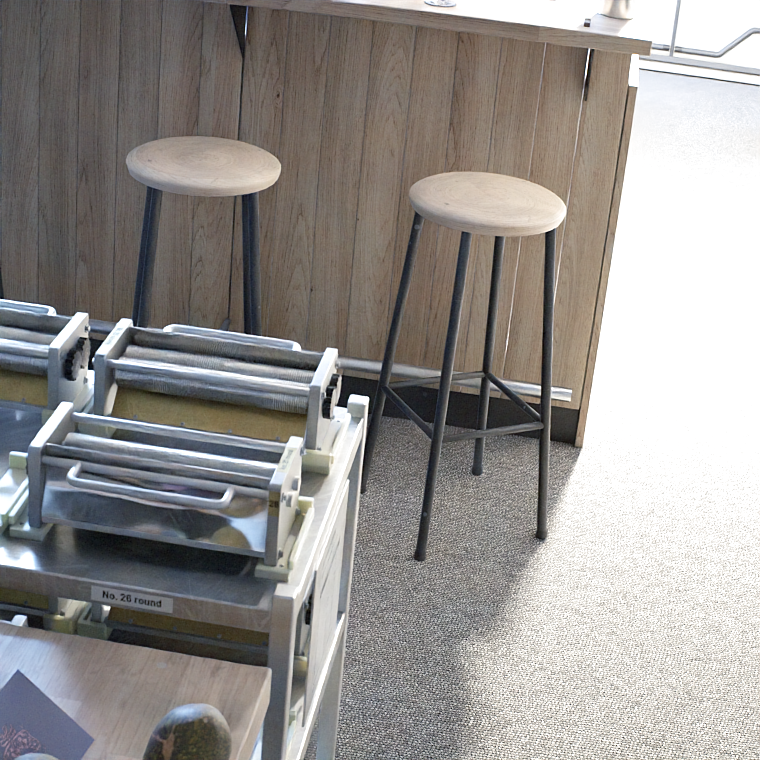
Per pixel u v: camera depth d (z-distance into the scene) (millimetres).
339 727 2892
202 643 2163
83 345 2046
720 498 3793
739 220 5647
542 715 2976
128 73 3741
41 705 1524
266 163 3355
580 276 3783
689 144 6446
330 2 3402
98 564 1759
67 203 3898
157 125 3786
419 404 3996
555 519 3637
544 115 3638
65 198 3894
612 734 2941
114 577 1739
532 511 3660
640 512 3699
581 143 3652
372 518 3570
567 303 3815
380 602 3271
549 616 3278
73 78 3765
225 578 1757
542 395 3420
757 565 3530
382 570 3380
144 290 3336
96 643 1686
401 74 3648
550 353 3381
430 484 3366
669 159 6231
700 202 5786
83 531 1817
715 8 7375
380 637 3159
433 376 3772
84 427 2002
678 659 3177
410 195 3283
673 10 7403
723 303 4917
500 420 3982
